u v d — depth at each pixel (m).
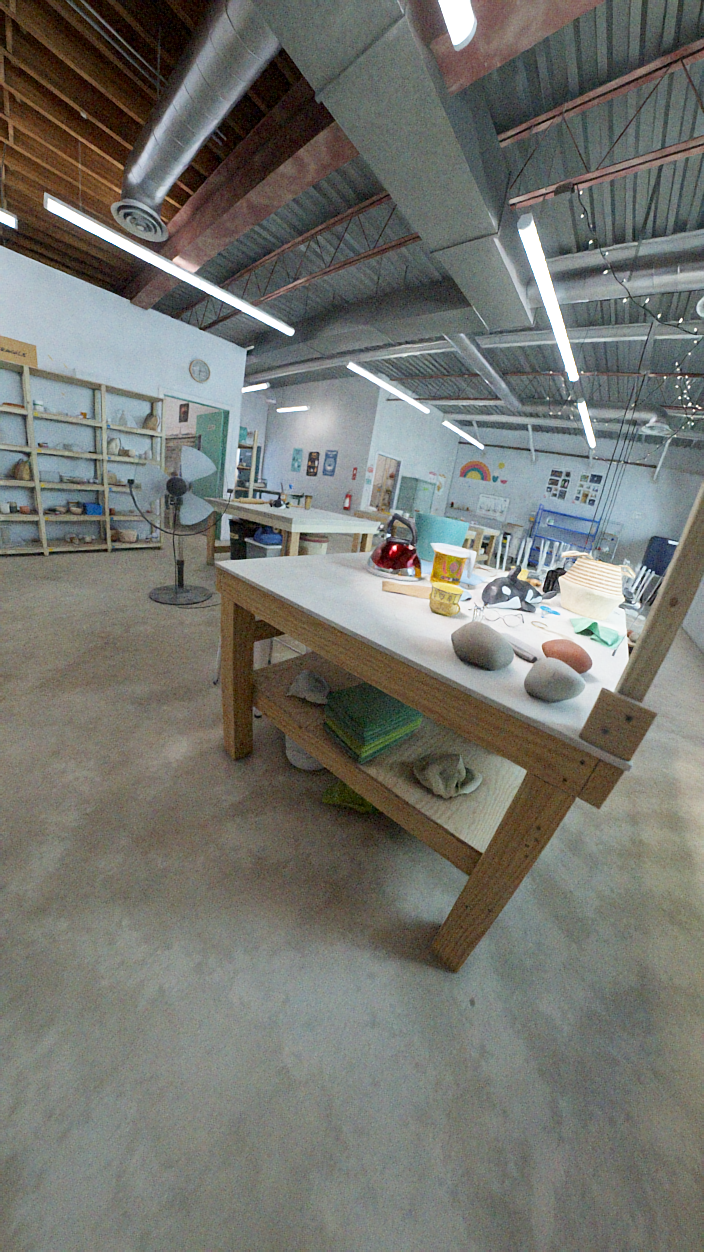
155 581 3.111
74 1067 0.487
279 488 9.596
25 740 1.138
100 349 3.270
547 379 5.448
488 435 9.643
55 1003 0.555
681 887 1.013
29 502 3.296
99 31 1.219
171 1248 0.356
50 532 3.553
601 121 1.596
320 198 2.509
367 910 0.863
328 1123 0.489
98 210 2.399
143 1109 0.463
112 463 3.816
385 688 0.716
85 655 1.754
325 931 0.795
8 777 0.984
